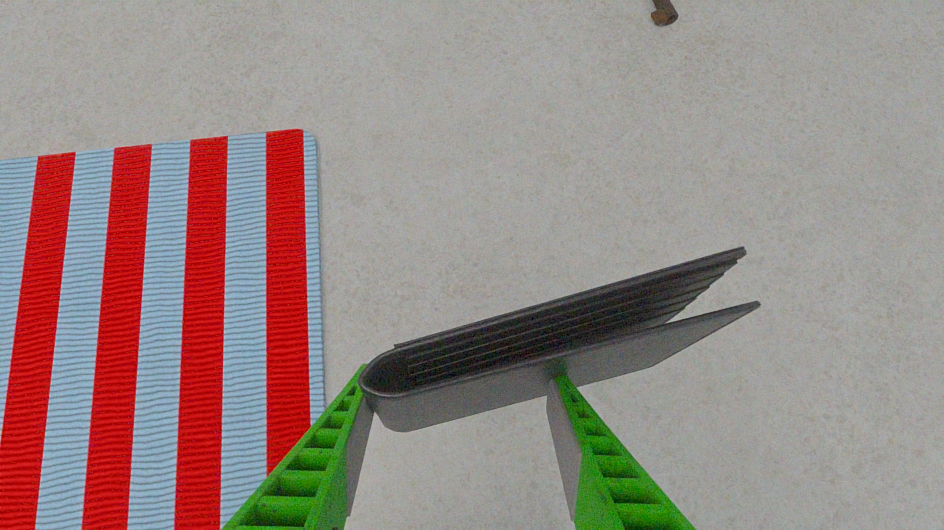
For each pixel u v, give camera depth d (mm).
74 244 318
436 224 325
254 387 294
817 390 297
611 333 224
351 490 162
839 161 336
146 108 349
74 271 314
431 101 350
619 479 147
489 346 182
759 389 297
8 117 347
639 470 151
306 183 329
